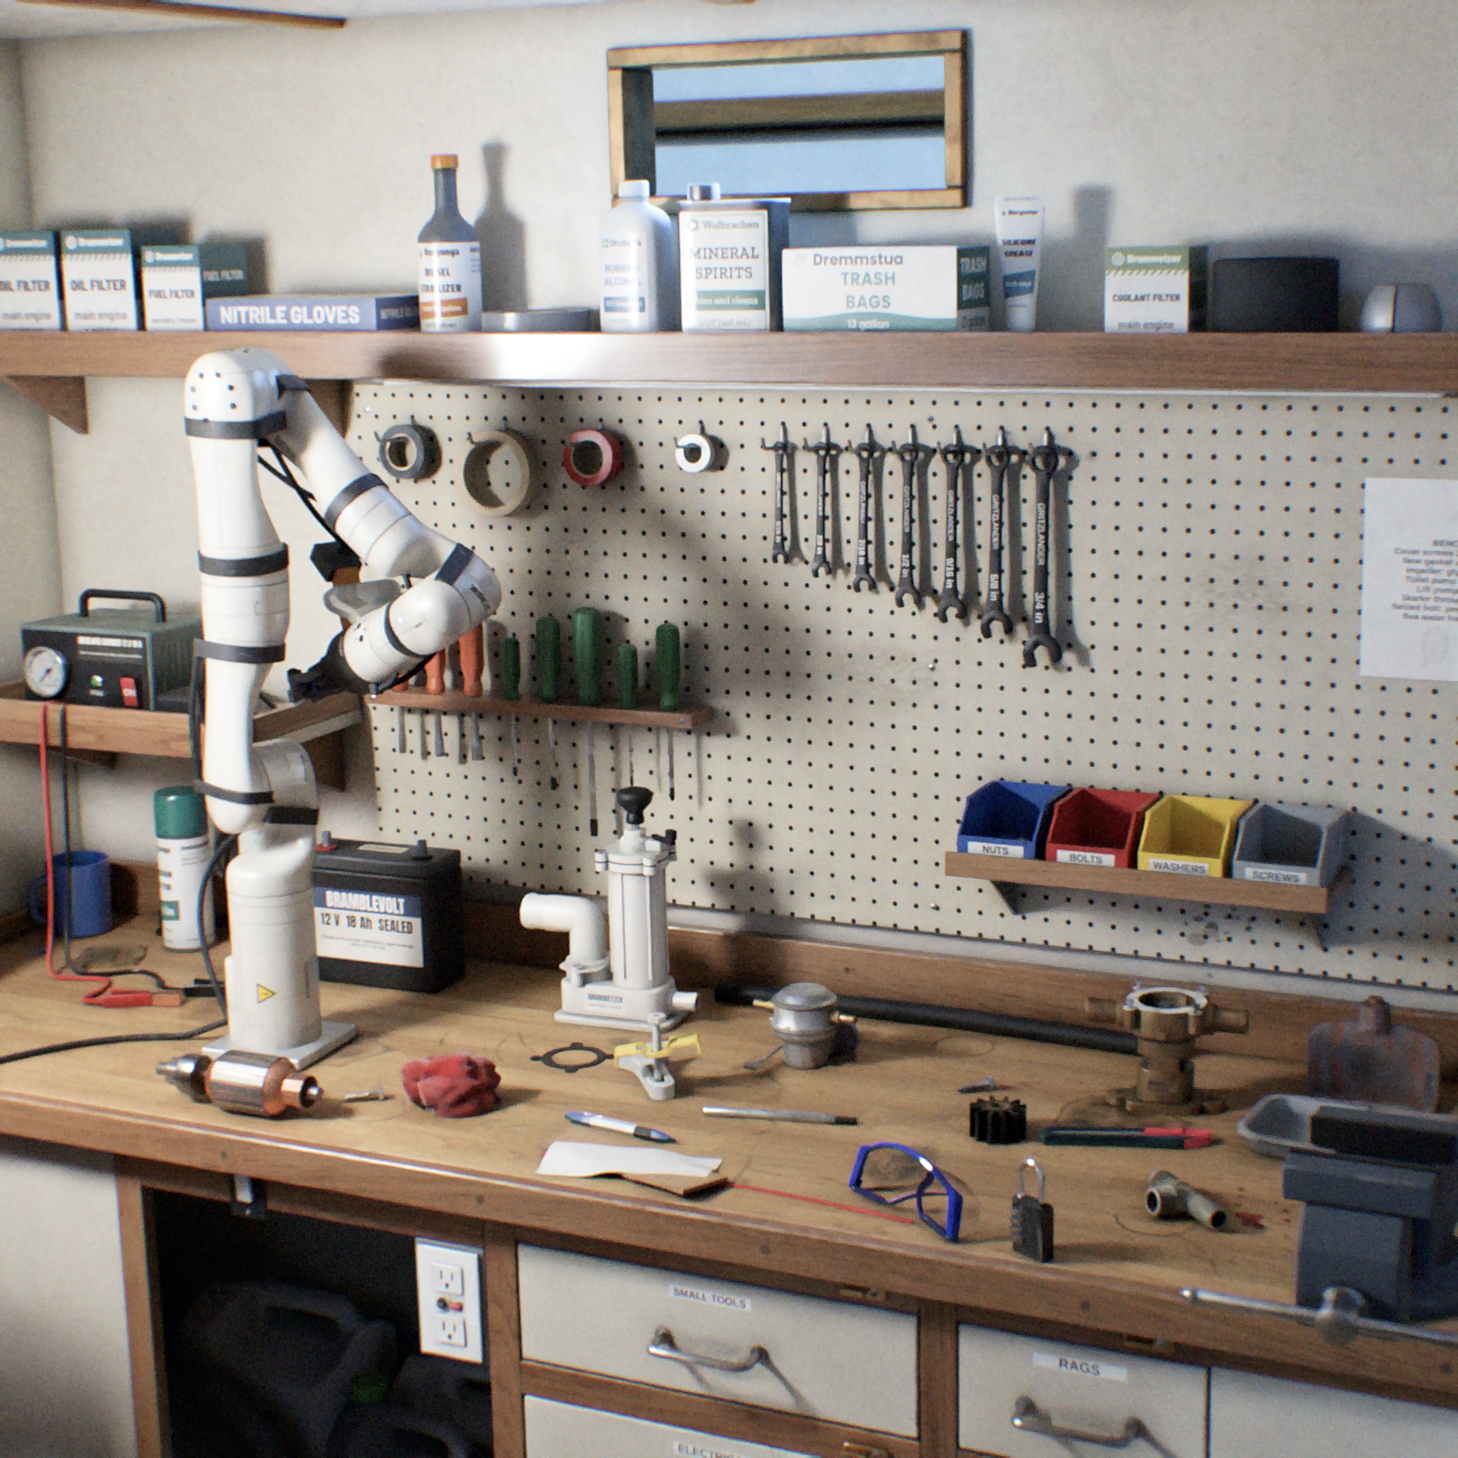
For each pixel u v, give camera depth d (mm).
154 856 3236
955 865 2569
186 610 3134
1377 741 2487
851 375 2485
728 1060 2642
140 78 3006
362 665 2615
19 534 3132
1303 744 2521
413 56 2837
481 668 2890
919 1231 2192
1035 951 2720
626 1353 2346
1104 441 2549
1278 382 2302
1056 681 2623
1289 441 2466
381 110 2869
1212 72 2452
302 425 2563
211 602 2564
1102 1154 2359
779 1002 2599
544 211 2803
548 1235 2358
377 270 2914
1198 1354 2090
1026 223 2501
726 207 2598
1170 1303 2053
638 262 2656
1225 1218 2179
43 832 3211
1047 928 2683
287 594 2590
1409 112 2379
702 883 2858
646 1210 2262
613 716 2803
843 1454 2243
